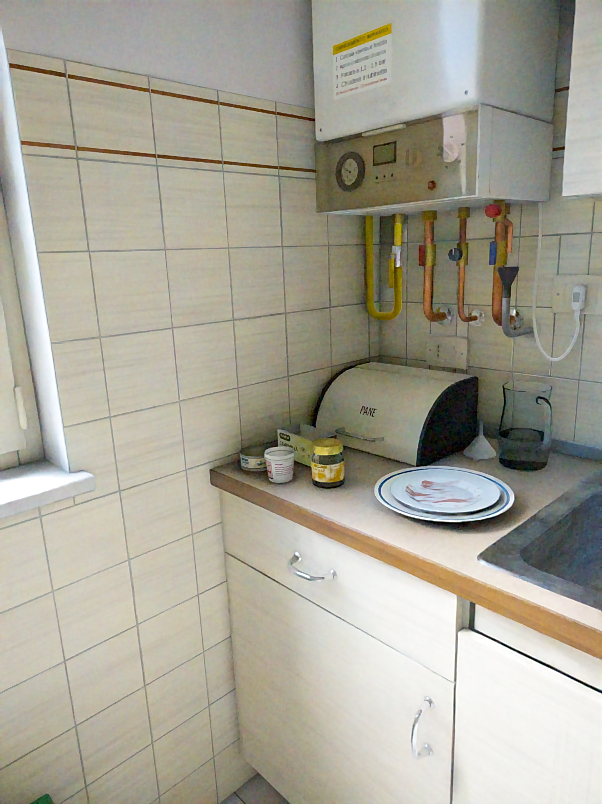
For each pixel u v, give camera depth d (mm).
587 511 1053
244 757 1464
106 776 1209
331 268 1431
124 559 1156
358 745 1106
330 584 1069
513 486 1110
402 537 929
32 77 905
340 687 1110
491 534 927
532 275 1260
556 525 961
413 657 949
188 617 1293
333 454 1117
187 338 1176
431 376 1342
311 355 1431
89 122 976
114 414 1092
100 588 1129
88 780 1180
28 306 1032
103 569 1128
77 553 1085
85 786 1179
